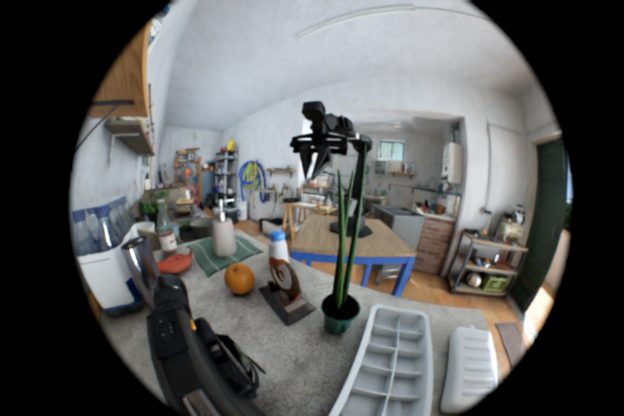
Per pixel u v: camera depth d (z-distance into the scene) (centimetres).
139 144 33.7
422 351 11.3
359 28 72.6
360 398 7.0
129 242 9.4
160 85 60.5
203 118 284.0
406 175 286.5
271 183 294.8
